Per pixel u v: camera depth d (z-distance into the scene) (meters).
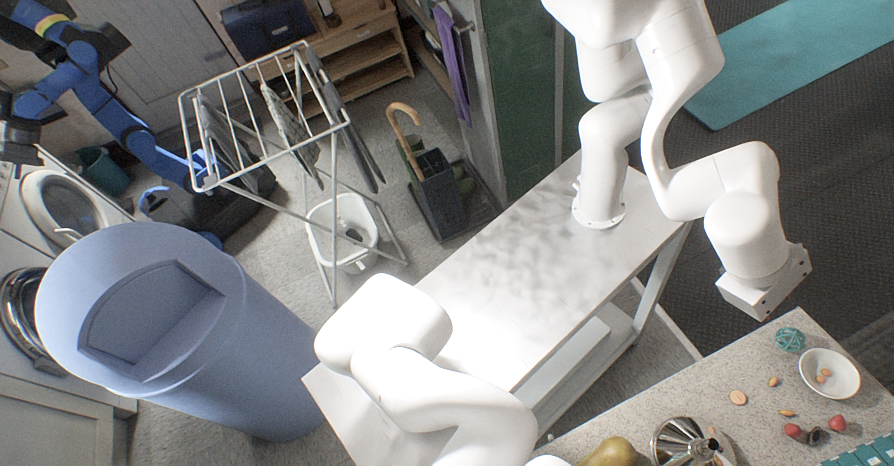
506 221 1.113
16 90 2.418
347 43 2.619
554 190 1.140
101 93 1.837
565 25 0.620
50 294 1.031
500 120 1.741
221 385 1.289
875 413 0.741
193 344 1.158
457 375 0.516
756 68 2.467
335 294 2.020
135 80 2.841
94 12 2.511
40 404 1.552
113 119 1.937
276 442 1.801
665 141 2.306
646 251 1.001
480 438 0.483
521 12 1.434
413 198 2.353
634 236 1.027
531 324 0.954
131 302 1.081
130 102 2.910
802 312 0.850
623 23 0.540
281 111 1.535
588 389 1.704
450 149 2.548
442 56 2.826
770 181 0.525
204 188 1.320
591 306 0.952
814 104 2.267
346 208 2.254
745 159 0.540
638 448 0.774
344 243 2.301
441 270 1.068
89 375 1.072
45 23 1.454
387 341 0.595
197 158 2.416
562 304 0.966
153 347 1.175
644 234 1.025
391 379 0.541
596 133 0.828
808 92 2.317
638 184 1.105
